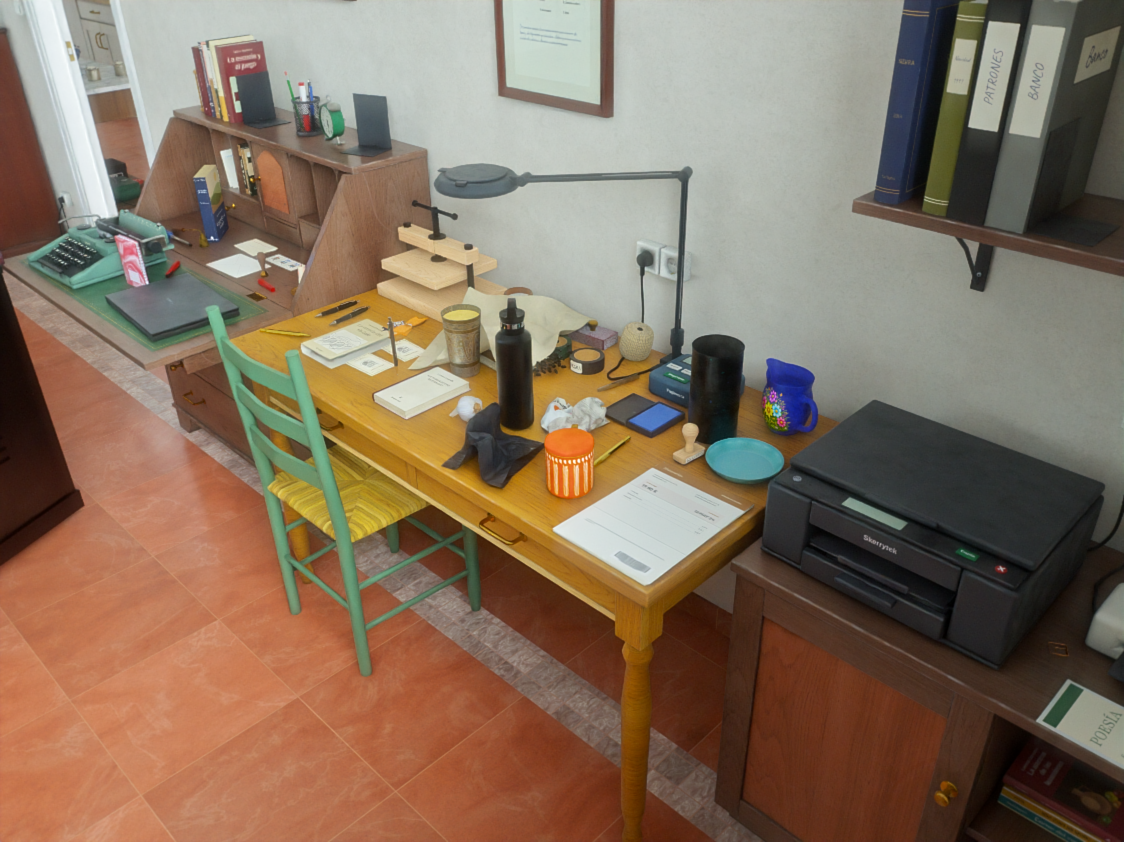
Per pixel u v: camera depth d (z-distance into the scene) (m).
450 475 1.816
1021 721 1.344
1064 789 1.538
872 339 1.867
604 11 1.998
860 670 1.546
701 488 1.751
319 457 2.048
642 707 1.734
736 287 2.057
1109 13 1.277
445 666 2.430
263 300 2.558
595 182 2.236
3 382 2.643
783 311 1.993
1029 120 1.275
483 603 2.633
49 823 2.052
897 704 1.517
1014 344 1.669
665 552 1.593
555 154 2.295
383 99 2.541
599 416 1.926
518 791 2.101
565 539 1.638
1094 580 1.583
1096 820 1.488
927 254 1.720
